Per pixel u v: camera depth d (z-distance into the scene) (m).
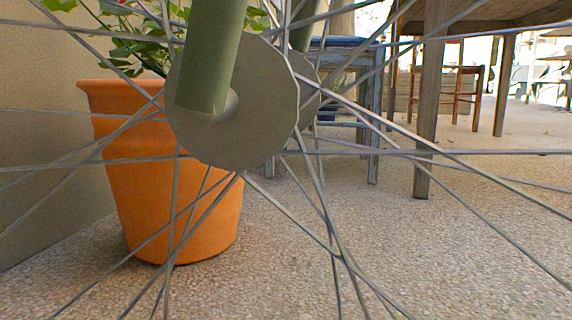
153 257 0.671
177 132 0.125
